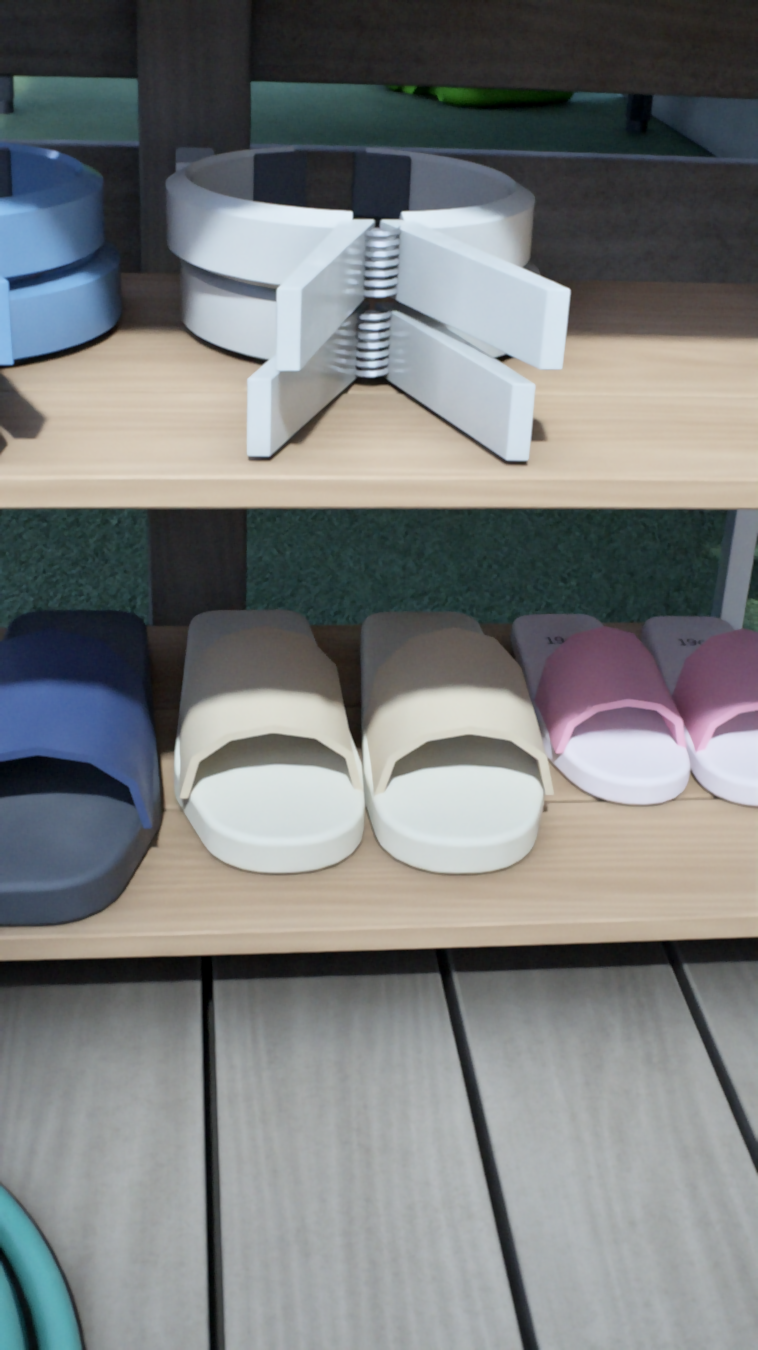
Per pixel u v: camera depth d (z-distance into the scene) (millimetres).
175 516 1025
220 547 1039
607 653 886
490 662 843
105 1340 603
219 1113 713
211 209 732
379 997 789
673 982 809
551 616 1013
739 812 852
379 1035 764
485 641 855
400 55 929
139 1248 643
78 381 731
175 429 680
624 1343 612
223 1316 618
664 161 976
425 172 855
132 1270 633
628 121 3131
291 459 654
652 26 936
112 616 969
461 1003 788
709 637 997
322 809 797
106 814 779
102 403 705
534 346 638
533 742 811
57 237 735
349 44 923
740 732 893
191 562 1042
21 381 728
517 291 640
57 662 794
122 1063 739
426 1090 732
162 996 782
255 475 638
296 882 779
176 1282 629
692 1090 739
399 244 708
